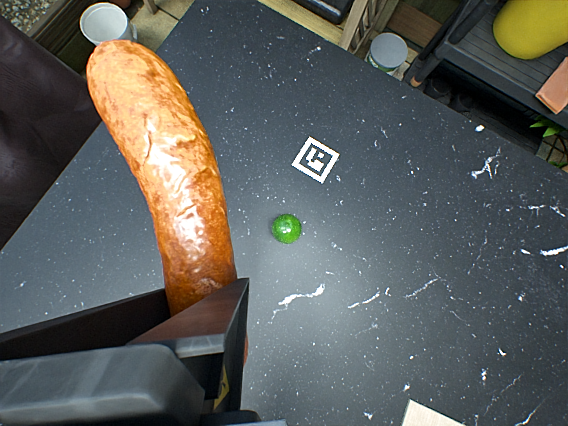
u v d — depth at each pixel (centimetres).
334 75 50.6
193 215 11.2
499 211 48.2
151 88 10.5
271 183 46.5
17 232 42.6
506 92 90.5
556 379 44.1
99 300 41.8
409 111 50.3
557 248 47.8
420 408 41.8
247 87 49.1
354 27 84.9
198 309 6.3
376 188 47.5
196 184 11.2
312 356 42.4
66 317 7.8
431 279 45.5
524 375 43.9
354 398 41.8
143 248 43.4
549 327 45.4
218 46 50.1
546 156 145.5
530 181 49.6
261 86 49.3
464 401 42.7
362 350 43.0
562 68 86.7
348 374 42.3
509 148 50.4
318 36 51.7
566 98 85.2
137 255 43.2
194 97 48.1
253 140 47.5
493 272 46.4
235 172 46.4
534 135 132.1
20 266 41.9
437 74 122.5
